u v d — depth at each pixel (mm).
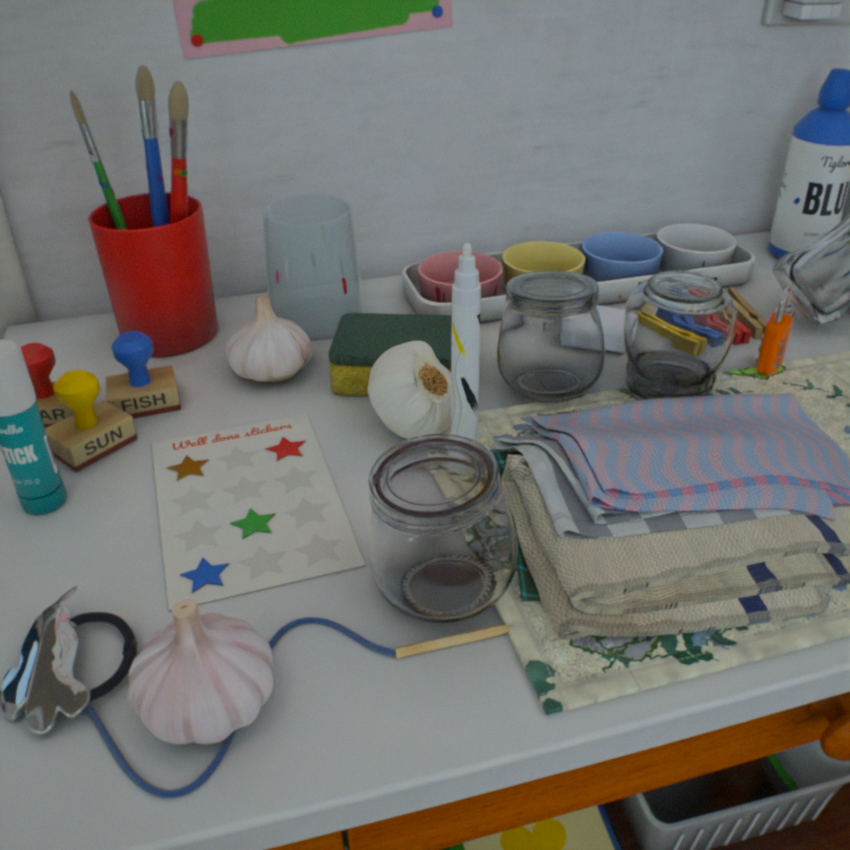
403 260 754
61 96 607
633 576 396
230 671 332
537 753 343
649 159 765
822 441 506
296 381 588
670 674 369
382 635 395
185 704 324
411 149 701
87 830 314
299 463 507
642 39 701
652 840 977
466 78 681
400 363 499
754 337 632
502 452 496
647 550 408
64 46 590
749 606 394
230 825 317
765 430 494
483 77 684
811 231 725
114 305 605
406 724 354
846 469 481
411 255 754
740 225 832
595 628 380
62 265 674
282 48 631
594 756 356
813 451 485
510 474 459
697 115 754
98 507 475
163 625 401
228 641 341
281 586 422
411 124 689
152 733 351
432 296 659
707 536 415
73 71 600
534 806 420
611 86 717
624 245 734
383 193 715
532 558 416
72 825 316
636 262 676
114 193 602
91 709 357
